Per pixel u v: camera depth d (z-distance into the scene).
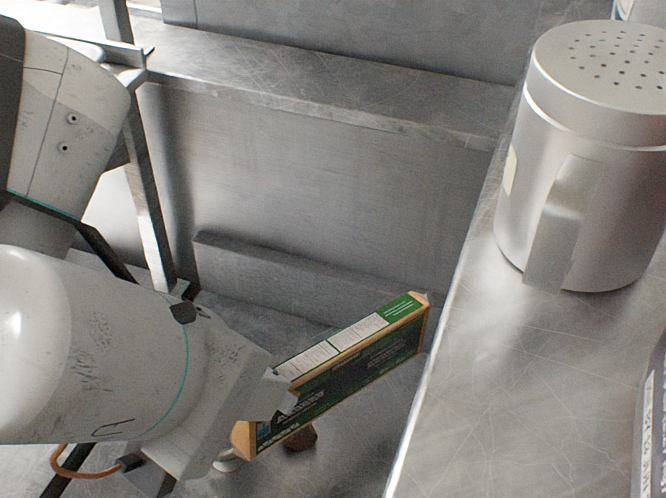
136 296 0.393
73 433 0.355
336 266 0.921
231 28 0.866
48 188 0.398
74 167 0.408
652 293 0.289
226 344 0.441
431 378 0.257
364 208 0.835
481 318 0.278
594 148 0.241
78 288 0.340
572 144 0.245
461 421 0.244
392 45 0.805
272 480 0.803
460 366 0.261
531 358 0.264
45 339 0.313
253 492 0.792
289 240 0.920
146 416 0.397
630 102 0.231
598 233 0.264
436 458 0.233
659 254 0.306
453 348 0.267
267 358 0.458
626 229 0.263
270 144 0.819
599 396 0.251
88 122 0.408
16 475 0.806
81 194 0.422
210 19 0.868
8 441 0.326
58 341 0.315
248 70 0.800
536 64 0.250
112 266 0.453
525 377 0.257
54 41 0.396
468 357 0.264
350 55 0.833
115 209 1.006
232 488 0.796
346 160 0.795
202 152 0.867
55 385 0.316
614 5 0.449
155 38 0.856
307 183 0.840
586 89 0.237
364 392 0.892
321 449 0.833
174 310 0.421
